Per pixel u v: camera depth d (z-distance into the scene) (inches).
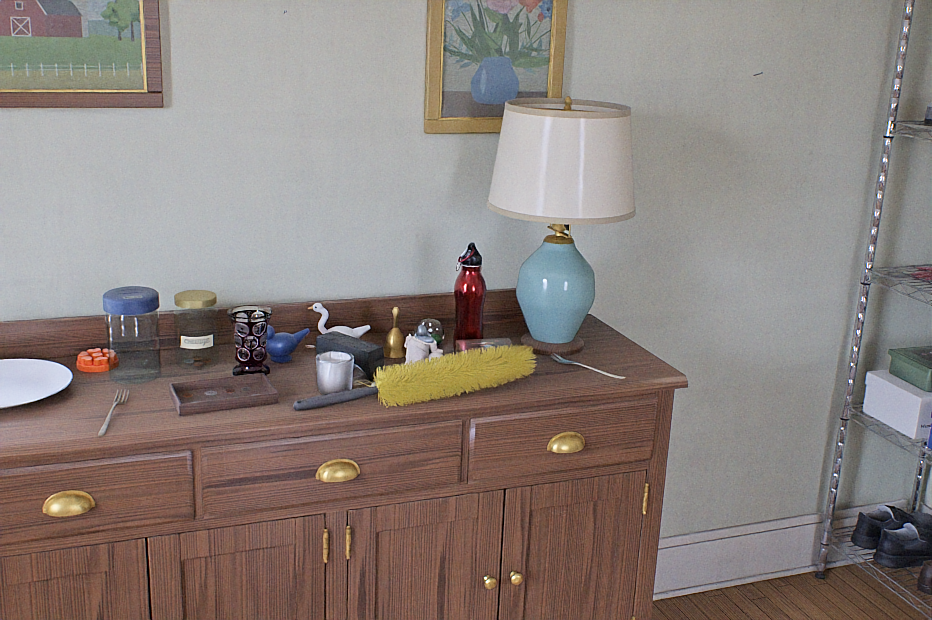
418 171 96.51
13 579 74.62
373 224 96.48
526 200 86.56
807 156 111.06
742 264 112.19
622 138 86.79
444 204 98.34
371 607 85.75
